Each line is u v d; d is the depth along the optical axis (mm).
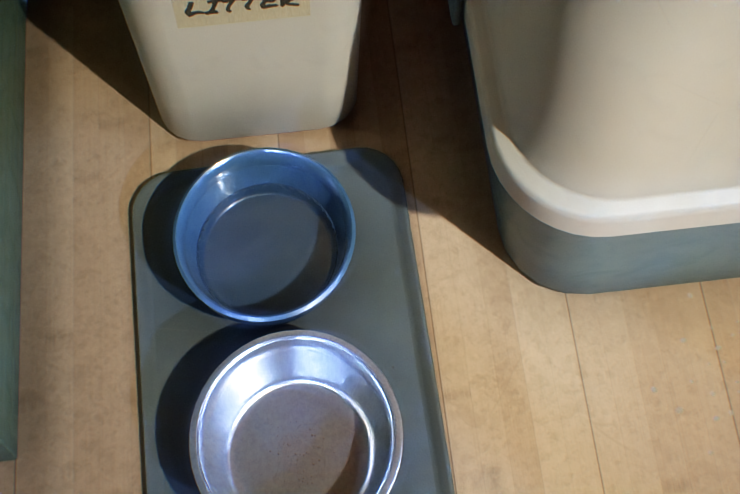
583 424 761
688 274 780
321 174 793
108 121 861
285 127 844
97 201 833
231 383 742
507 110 667
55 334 790
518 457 752
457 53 884
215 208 810
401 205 824
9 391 747
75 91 873
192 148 851
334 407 761
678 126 597
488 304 797
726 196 650
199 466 705
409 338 785
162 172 843
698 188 648
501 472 748
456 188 835
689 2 531
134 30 738
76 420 764
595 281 771
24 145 853
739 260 766
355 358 734
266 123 836
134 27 733
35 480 748
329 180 789
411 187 836
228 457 746
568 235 704
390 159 839
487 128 682
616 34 556
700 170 633
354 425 755
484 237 819
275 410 760
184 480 745
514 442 756
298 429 754
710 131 604
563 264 748
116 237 821
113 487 745
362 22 897
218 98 799
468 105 865
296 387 767
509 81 659
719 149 618
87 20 900
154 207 828
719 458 750
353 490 737
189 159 847
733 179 644
